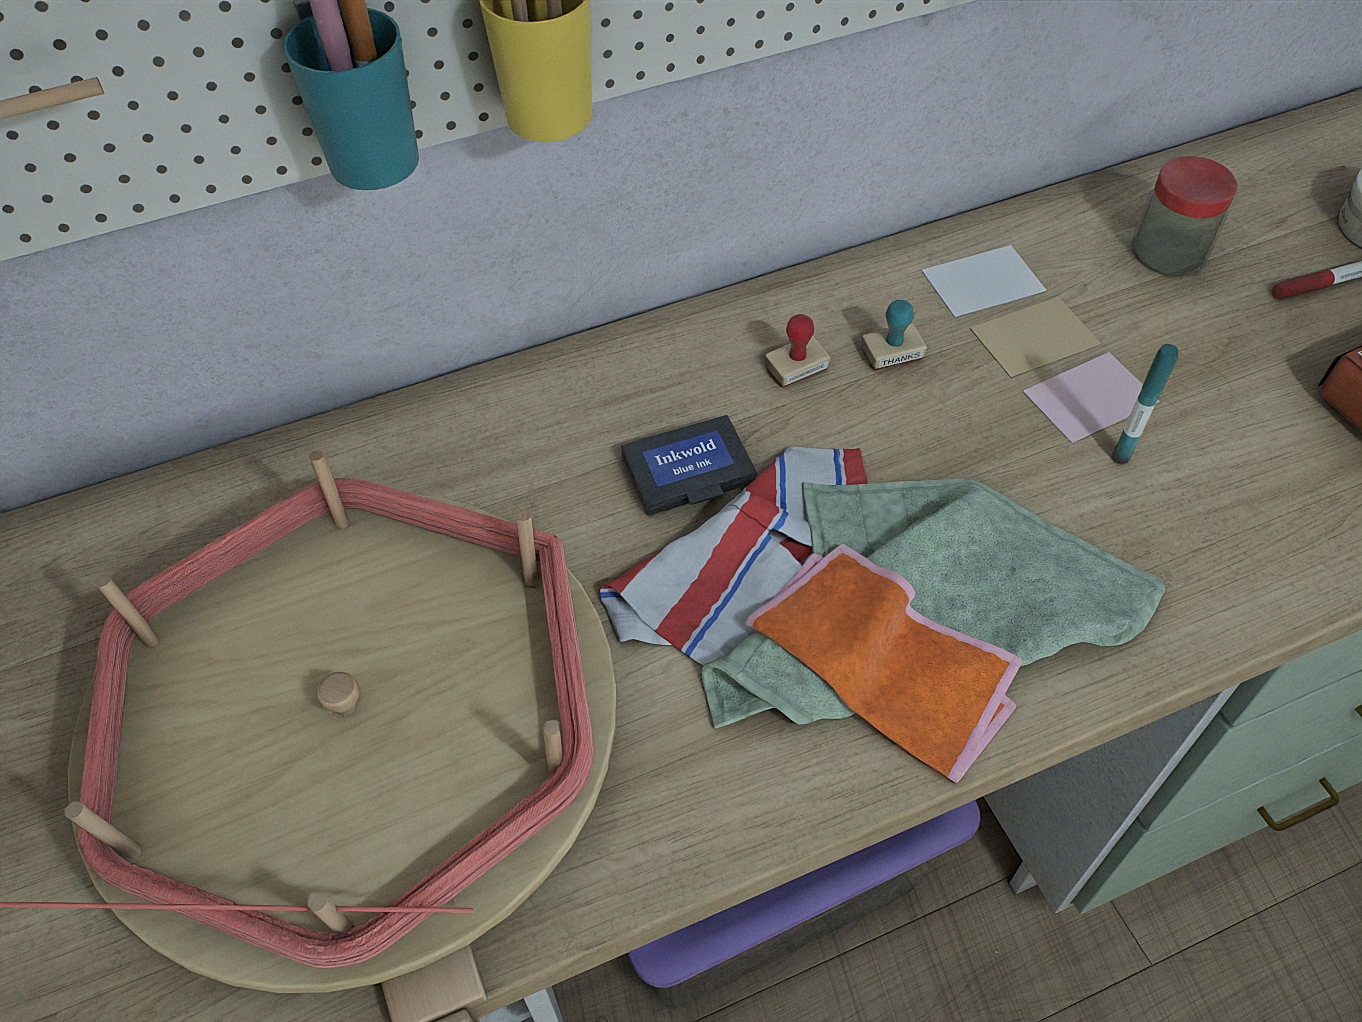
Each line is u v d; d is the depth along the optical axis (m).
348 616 0.904
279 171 0.858
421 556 0.935
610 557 0.984
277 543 0.945
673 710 0.901
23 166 0.781
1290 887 1.673
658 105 0.981
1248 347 1.113
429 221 0.976
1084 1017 1.575
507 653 0.883
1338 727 1.296
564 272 1.078
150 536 1.004
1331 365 1.045
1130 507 1.006
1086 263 1.184
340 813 0.811
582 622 0.898
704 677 0.907
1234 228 1.211
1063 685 0.908
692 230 1.102
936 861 1.702
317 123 0.780
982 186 1.219
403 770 0.829
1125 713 0.894
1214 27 1.179
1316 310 1.140
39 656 0.937
